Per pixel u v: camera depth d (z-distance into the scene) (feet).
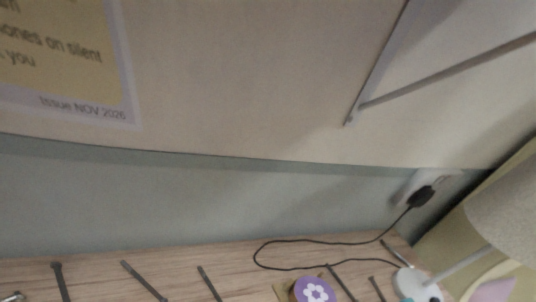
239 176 1.258
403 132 1.392
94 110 0.839
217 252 1.622
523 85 1.440
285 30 0.837
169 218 1.343
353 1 0.847
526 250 1.203
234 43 0.817
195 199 1.291
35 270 1.233
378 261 2.058
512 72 1.335
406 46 1.022
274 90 0.970
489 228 1.274
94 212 1.158
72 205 1.094
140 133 0.939
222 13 0.757
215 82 0.883
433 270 2.477
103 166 0.994
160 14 0.720
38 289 1.188
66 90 0.783
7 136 0.832
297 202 1.591
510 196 1.214
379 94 1.145
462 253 2.224
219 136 1.048
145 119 0.906
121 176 1.052
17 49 0.698
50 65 0.734
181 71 0.828
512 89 1.433
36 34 0.686
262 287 1.571
